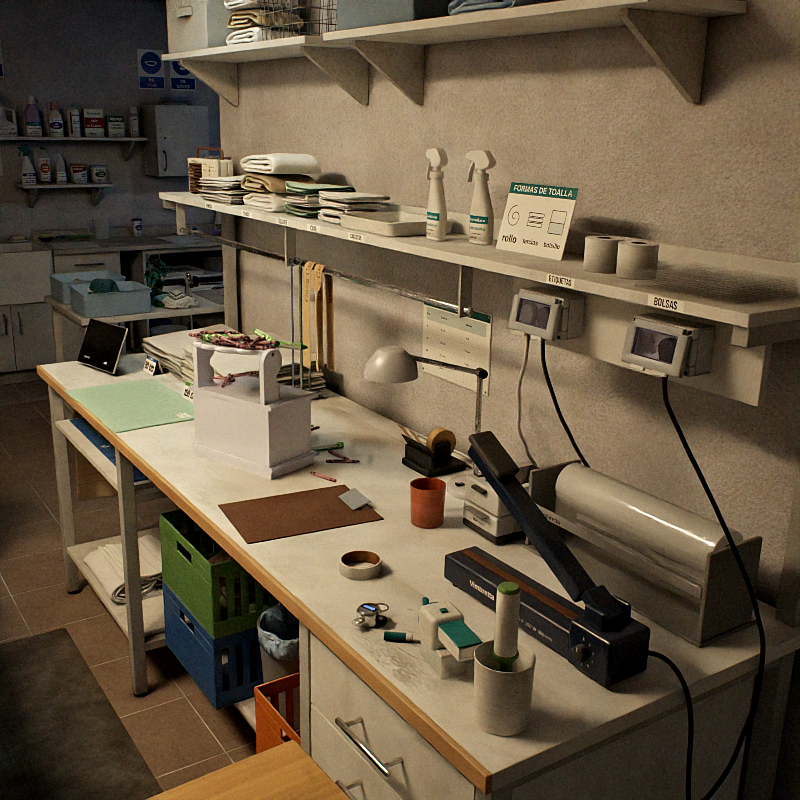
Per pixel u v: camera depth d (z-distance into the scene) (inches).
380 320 111.77
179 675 121.51
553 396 73.66
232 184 116.39
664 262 70.98
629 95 75.18
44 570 148.82
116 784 101.19
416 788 60.08
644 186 75.20
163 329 273.62
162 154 267.36
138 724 111.56
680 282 65.49
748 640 64.89
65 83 259.63
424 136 99.17
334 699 68.49
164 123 265.52
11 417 223.64
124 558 111.72
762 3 64.28
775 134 64.85
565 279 67.34
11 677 120.00
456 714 56.13
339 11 91.73
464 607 68.56
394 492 89.59
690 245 72.22
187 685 119.41
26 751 106.15
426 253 81.39
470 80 91.53
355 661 62.00
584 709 56.86
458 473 94.77
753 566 65.16
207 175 129.68
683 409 75.06
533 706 57.05
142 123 273.63
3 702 114.91
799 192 63.95
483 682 53.71
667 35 66.15
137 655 115.07
